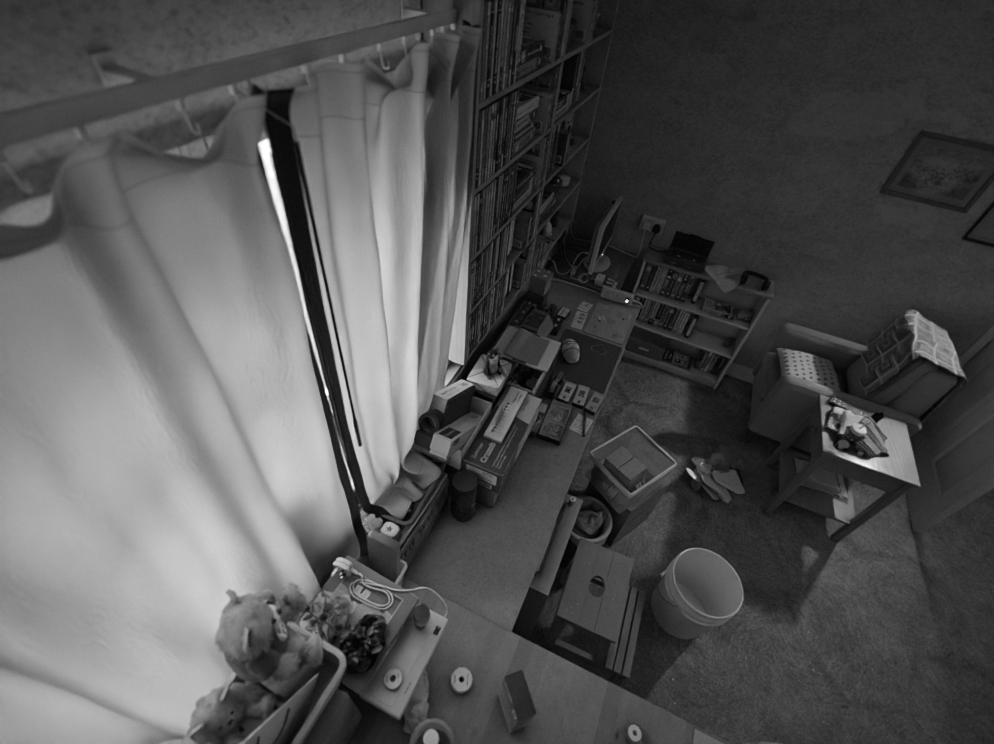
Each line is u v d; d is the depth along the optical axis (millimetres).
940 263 2547
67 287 524
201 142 870
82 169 443
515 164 1486
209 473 790
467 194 1269
